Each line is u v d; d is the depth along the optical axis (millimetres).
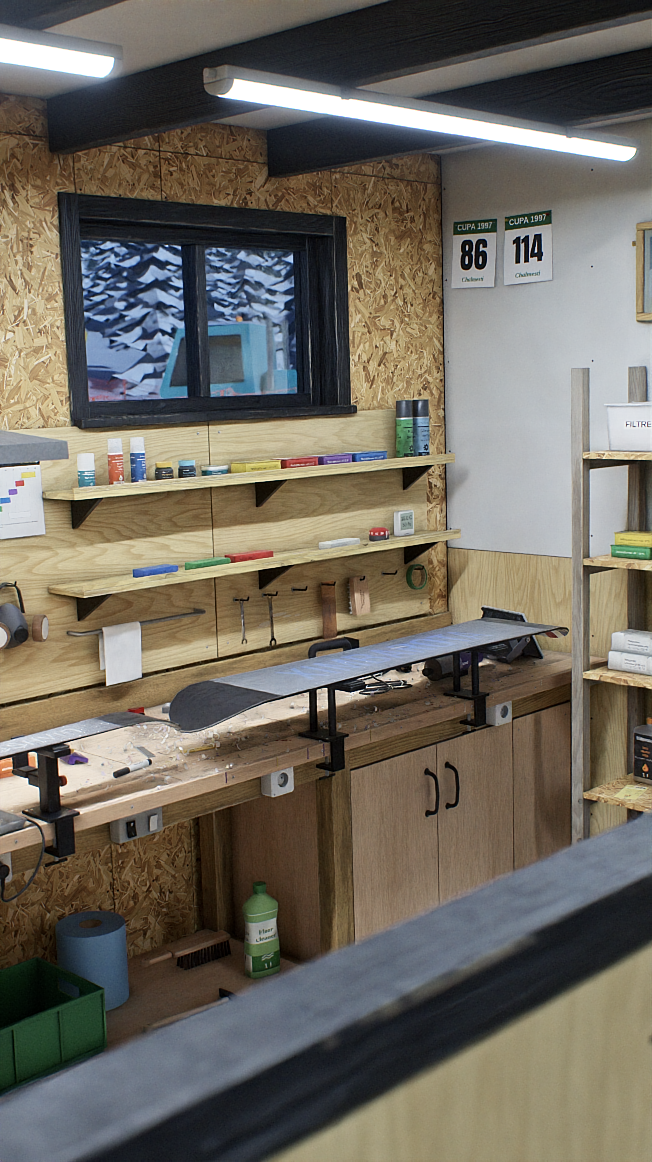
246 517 4291
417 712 3904
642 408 4032
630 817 4535
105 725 3134
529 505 4739
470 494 4916
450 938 846
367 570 4704
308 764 3723
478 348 4808
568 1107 893
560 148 3554
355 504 4634
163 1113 653
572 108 3465
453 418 4927
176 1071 693
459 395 4894
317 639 4589
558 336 4568
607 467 4238
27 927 3868
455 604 5031
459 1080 807
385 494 4736
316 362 4581
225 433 4201
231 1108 676
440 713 3942
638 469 4347
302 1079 711
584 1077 903
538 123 3438
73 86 3540
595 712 4655
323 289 4536
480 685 4218
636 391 4316
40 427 3758
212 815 4188
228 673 4267
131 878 4117
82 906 3997
